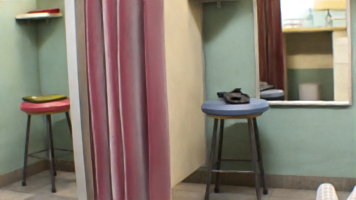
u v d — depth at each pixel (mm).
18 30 2494
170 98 1877
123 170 1206
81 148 1286
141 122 1241
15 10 2463
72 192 2270
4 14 2380
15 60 2478
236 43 2188
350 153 2035
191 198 2116
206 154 2299
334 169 2074
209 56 2251
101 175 1219
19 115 2516
